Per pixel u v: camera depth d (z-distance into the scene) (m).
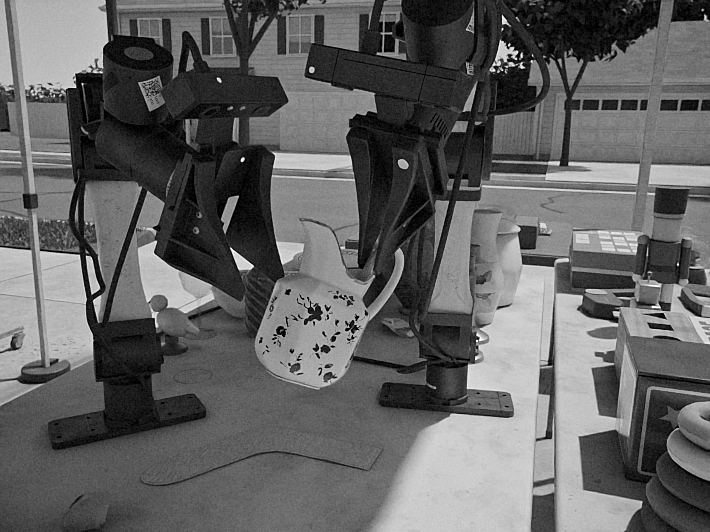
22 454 0.803
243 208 0.598
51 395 0.972
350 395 0.991
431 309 0.894
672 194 1.275
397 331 1.283
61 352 3.190
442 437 0.865
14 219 6.955
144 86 0.536
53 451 0.811
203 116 0.512
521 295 1.603
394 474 0.771
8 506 0.697
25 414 0.909
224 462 0.785
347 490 0.736
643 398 0.747
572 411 0.955
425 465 0.793
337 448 0.824
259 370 1.082
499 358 1.164
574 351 1.210
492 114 0.758
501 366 1.125
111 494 0.721
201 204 0.518
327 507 0.703
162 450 0.816
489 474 0.777
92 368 1.078
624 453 0.793
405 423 0.903
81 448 0.819
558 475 0.783
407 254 0.819
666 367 0.757
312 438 0.848
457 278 0.872
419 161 0.511
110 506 0.699
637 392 0.749
